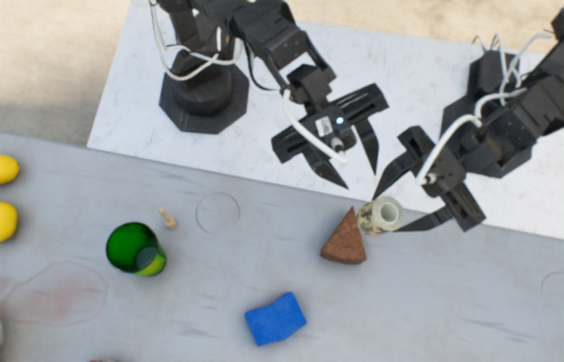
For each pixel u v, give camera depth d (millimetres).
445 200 672
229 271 1032
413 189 1164
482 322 998
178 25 971
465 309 1006
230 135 1209
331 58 1275
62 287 1023
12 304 1013
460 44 1286
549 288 1018
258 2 662
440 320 999
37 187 1090
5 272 1033
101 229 1060
